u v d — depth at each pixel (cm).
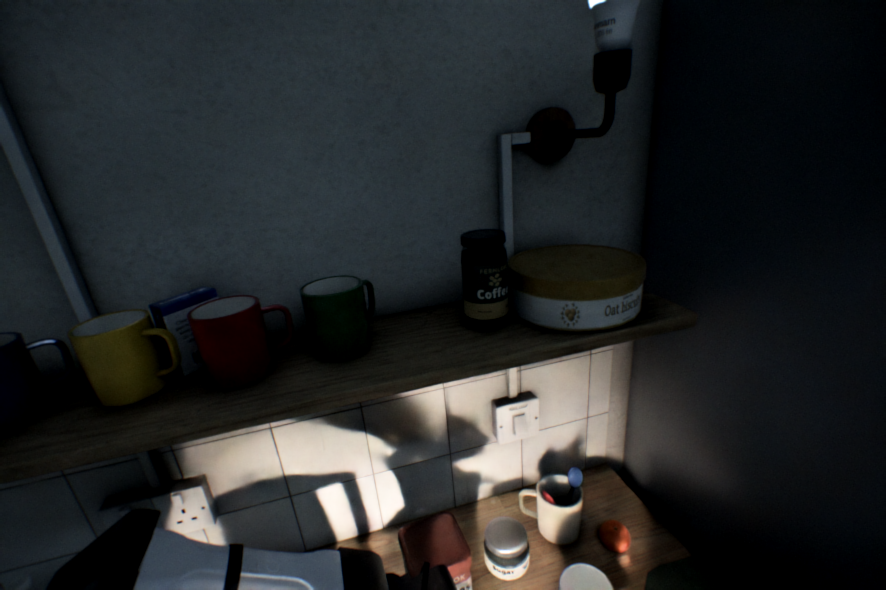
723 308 64.5
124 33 50.0
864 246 46.1
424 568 48.7
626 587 70.0
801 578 60.2
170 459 68.3
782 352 57.0
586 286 54.7
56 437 46.3
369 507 82.1
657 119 70.1
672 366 76.9
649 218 75.8
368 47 57.0
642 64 67.6
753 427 63.2
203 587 36.3
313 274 65.1
